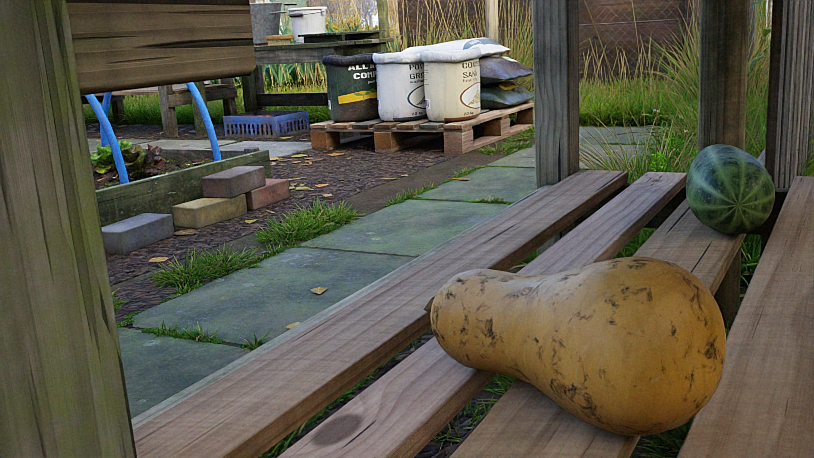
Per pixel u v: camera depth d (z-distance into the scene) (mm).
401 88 3682
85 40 224
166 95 4781
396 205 2551
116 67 234
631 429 458
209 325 1569
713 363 460
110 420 216
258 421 533
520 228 995
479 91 3685
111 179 2729
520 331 509
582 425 502
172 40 252
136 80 241
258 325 1553
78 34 222
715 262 812
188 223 2411
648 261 474
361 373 628
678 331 439
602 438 485
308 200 2714
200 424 534
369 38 4549
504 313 527
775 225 937
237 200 2524
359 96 3811
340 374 603
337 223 2365
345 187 2904
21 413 192
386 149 3694
